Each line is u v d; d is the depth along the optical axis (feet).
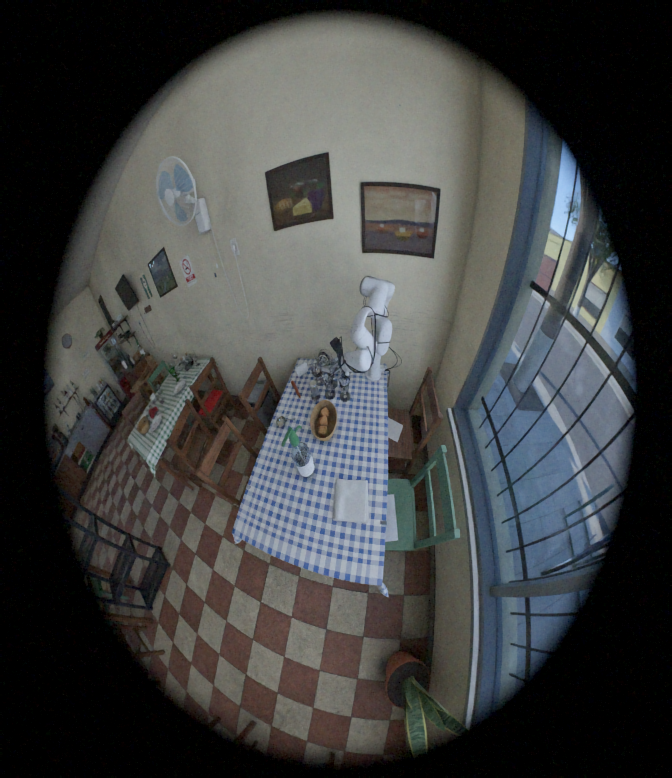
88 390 4.902
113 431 6.832
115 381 7.798
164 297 4.431
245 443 3.817
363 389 3.993
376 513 2.401
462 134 1.293
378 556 2.017
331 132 1.815
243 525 2.339
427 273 3.146
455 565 2.327
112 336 6.474
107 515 3.139
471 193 1.904
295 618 2.853
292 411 3.779
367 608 2.962
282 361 5.522
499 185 1.253
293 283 3.861
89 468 4.070
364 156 2.040
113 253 2.856
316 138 1.901
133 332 5.962
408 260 3.092
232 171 2.225
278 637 2.503
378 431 3.292
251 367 5.982
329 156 2.111
